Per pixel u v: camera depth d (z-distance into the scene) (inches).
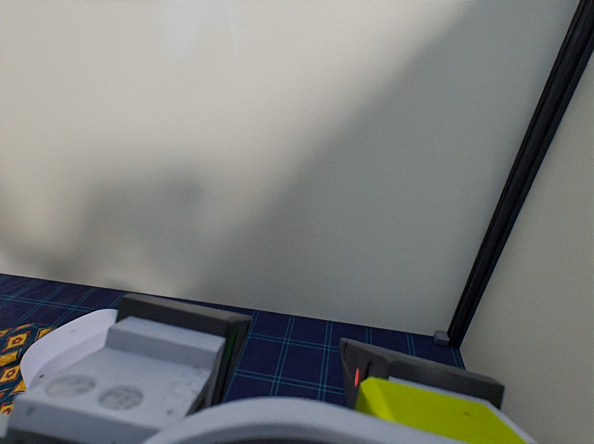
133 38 15.21
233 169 17.90
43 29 15.82
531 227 14.24
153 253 22.76
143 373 2.19
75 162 19.77
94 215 21.87
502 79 13.26
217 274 22.65
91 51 15.93
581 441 10.46
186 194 19.45
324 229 18.87
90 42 15.70
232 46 14.55
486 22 12.39
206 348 2.45
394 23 12.94
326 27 13.46
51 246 24.47
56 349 14.99
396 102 14.47
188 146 17.68
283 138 16.38
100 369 2.12
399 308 21.04
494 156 14.90
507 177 15.29
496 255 16.76
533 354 13.25
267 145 16.75
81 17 15.17
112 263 24.18
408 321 21.51
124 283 25.19
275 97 15.37
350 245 19.12
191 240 21.39
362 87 14.40
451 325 20.63
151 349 2.44
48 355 14.77
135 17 14.70
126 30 15.08
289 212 18.71
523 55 12.72
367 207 17.55
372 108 14.79
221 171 18.12
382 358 2.96
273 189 18.09
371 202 17.34
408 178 16.24
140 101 16.82
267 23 13.80
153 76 15.98
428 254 18.41
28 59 16.80
